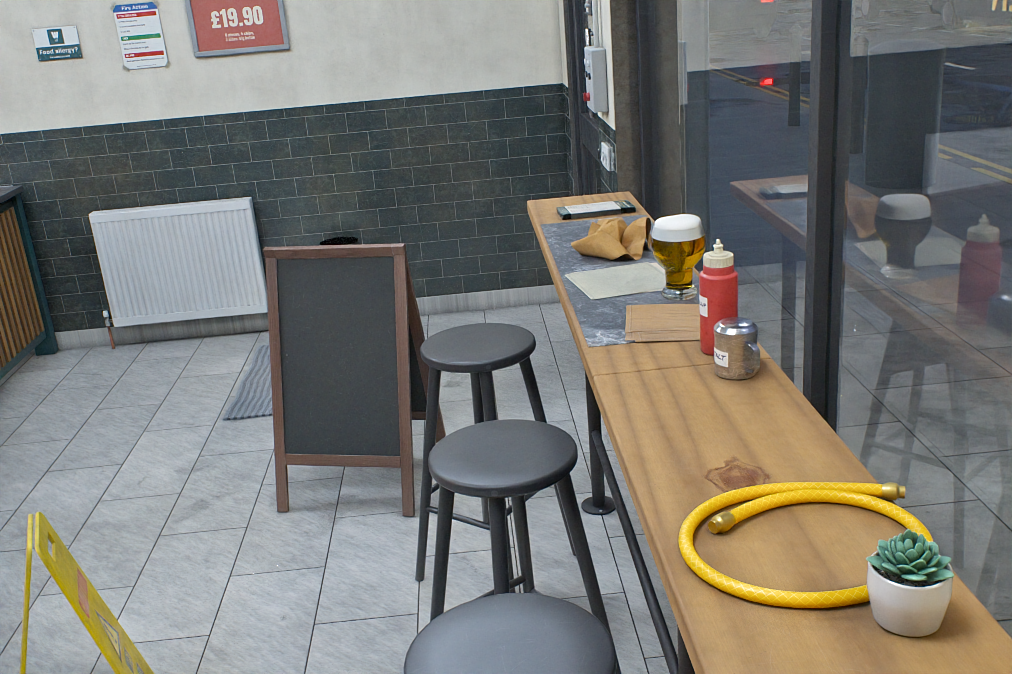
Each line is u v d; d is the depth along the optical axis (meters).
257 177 5.139
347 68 4.981
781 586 1.148
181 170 5.105
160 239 5.116
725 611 1.113
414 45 4.962
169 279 5.190
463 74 5.023
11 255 4.949
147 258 5.151
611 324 2.006
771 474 1.391
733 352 1.685
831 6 1.742
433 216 5.260
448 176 5.193
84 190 5.112
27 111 4.964
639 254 2.419
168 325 5.374
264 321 5.397
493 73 5.029
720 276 1.759
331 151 5.115
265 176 5.140
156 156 5.074
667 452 1.478
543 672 1.504
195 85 4.968
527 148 5.167
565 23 4.775
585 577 2.268
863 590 1.102
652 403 1.643
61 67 4.903
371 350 3.406
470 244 5.323
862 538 1.226
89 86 4.941
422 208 5.242
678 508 1.327
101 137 5.027
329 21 4.901
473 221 5.282
